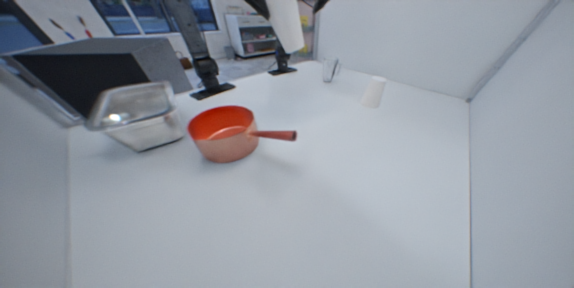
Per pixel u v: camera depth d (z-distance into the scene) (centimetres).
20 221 20.9
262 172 36.3
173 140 41.9
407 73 84.3
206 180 34.0
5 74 35.1
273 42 454.4
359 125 53.2
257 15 366.0
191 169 36.1
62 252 22.8
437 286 22.4
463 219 30.0
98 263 22.6
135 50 92.9
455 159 42.6
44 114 40.3
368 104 62.9
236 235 26.2
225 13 348.5
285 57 85.2
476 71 67.4
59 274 20.8
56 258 21.7
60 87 89.1
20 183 24.1
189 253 24.0
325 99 67.5
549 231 17.9
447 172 38.9
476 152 41.9
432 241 26.8
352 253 25.0
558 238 16.8
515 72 47.6
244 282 21.8
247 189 32.8
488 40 61.1
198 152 40.2
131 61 90.4
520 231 20.7
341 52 102.5
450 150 45.4
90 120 32.6
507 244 21.3
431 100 71.8
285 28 35.3
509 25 56.4
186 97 63.1
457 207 31.8
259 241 25.6
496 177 30.1
